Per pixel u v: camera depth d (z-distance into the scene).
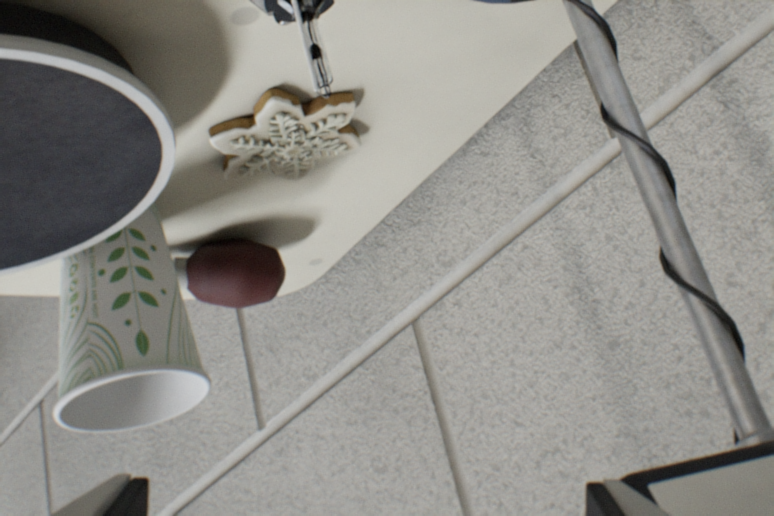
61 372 0.605
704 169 0.593
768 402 0.545
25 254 0.598
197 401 0.639
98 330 0.601
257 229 0.737
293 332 0.868
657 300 0.604
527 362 0.672
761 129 0.569
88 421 0.632
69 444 1.154
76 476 1.131
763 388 0.548
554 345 0.657
